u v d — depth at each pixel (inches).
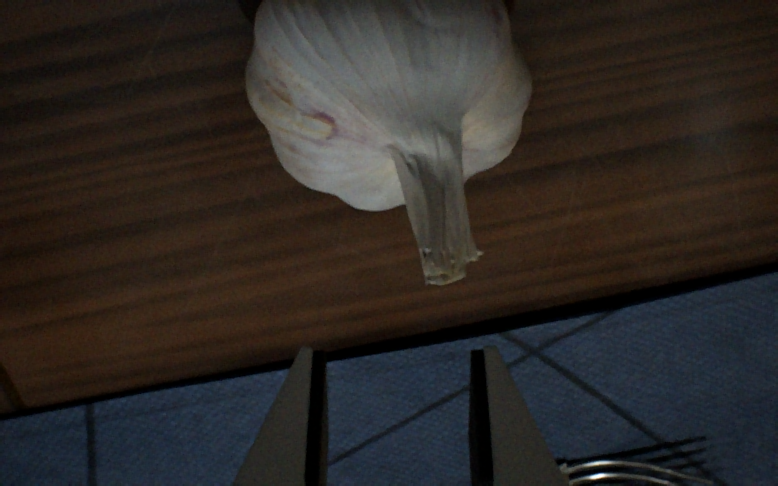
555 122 15.62
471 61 12.97
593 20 14.72
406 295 17.24
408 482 19.67
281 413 9.50
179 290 16.78
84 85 14.60
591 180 16.27
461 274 12.65
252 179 15.73
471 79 12.98
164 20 14.17
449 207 12.74
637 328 17.88
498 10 13.31
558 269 17.21
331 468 19.27
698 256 17.32
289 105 13.08
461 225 12.75
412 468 19.46
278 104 13.13
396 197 13.64
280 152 13.62
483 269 17.08
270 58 13.11
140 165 15.42
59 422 18.03
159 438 18.46
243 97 14.94
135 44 14.33
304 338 17.58
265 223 16.20
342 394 18.19
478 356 10.04
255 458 9.13
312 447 9.30
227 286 16.82
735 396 19.15
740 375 18.84
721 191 16.61
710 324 18.03
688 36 14.99
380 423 18.70
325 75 12.92
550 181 16.21
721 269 17.53
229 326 17.29
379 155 13.09
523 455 9.14
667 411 19.21
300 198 15.99
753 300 17.80
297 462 9.10
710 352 18.43
